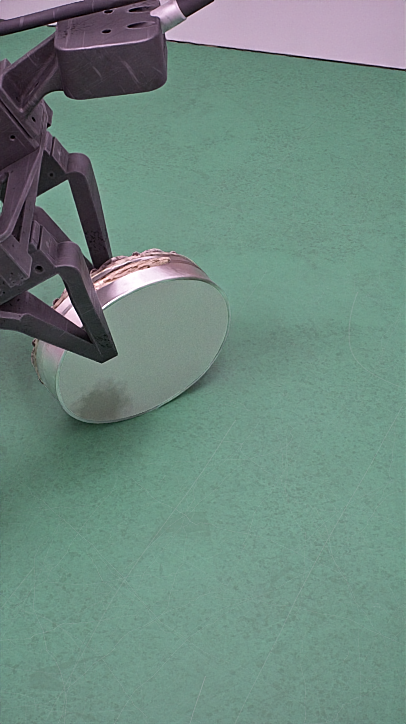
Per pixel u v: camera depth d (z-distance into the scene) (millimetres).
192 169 945
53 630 656
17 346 808
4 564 686
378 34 1033
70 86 616
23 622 659
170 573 682
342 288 850
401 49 1036
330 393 780
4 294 651
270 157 957
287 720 620
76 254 651
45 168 705
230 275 859
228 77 1037
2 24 621
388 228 897
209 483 728
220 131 981
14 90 637
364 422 763
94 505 715
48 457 741
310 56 1058
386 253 877
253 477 731
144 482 728
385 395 779
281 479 730
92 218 720
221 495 721
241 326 823
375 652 648
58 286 850
